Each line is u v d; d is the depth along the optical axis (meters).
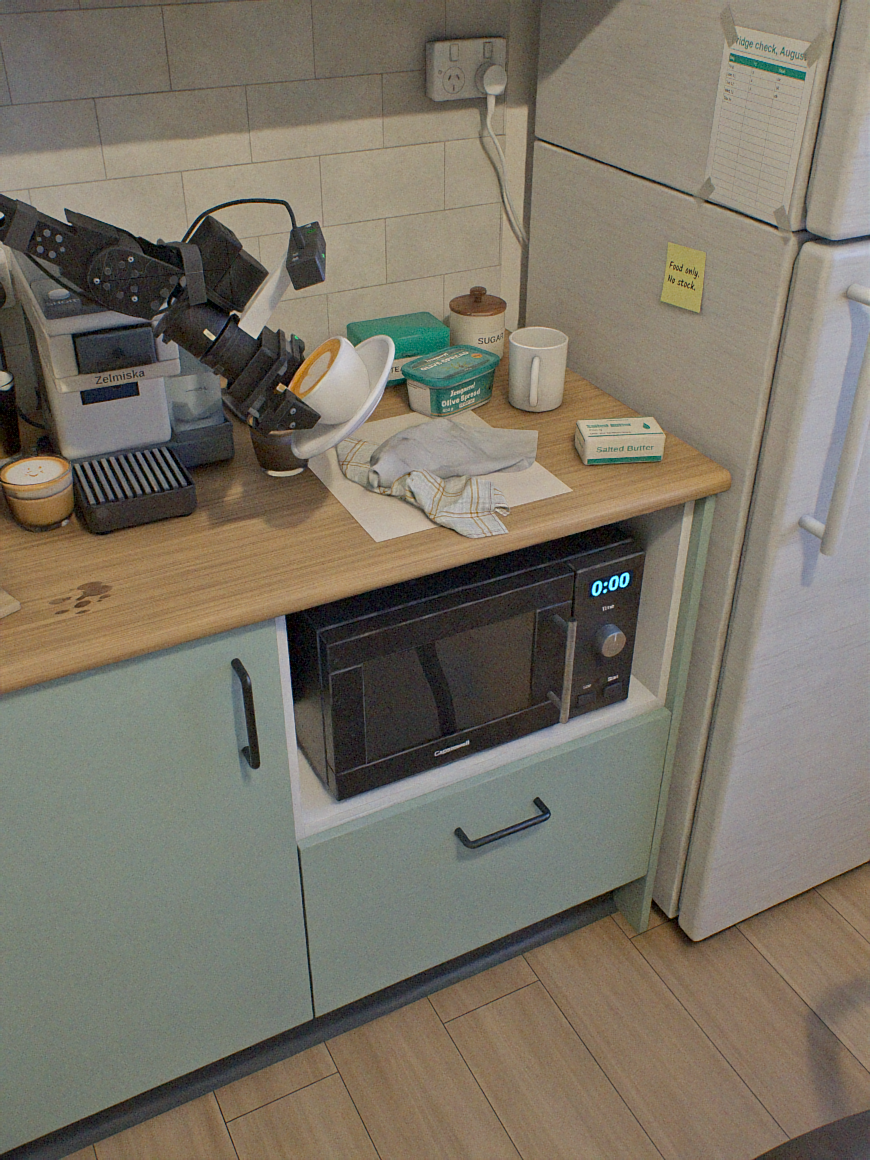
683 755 1.725
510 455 1.422
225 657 1.209
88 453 1.344
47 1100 1.428
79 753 1.182
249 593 1.183
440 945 1.659
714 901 1.801
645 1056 1.719
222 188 1.529
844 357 1.302
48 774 1.177
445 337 1.628
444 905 1.614
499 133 1.680
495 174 1.711
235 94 1.476
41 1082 1.406
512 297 1.846
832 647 1.594
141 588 1.191
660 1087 1.676
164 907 1.354
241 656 1.218
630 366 1.592
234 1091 1.670
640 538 1.571
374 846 1.478
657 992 1.815
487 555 1.286
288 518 1.315
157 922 1.361
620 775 1.656
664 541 1.520
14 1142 1.438
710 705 1.637
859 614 1.584
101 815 1.238
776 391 1.340
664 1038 1.745
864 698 1.704
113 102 1.413
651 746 1.656
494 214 1.744
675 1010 1.787
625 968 1.854
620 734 1.606
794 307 1.278
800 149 1.211
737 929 1.920
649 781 1.699
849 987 1.823
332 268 1.663
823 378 1.303
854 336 1.292
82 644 1.108
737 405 1.408
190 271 1.035
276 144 1.534
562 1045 1.734
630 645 1.554
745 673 1.536
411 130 1.614
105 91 1.402
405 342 1.605
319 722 1.417
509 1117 1.636
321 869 1.452
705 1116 1.637
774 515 1.400
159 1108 1.646
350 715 1.371
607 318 1.613
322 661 1.333
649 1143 1.603
